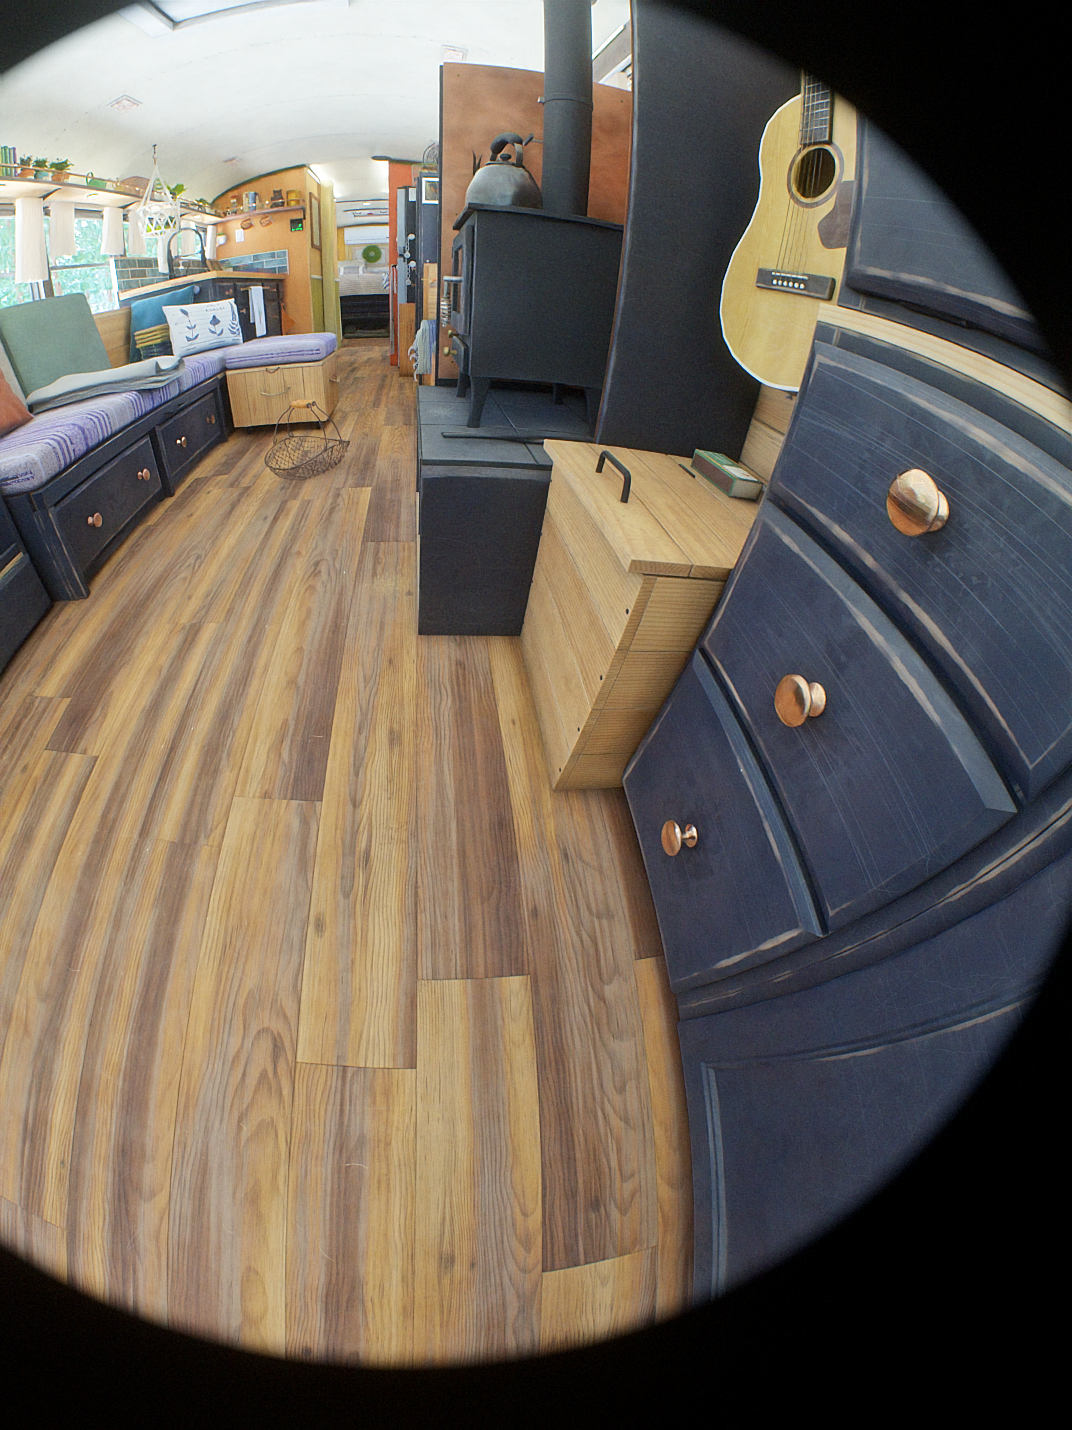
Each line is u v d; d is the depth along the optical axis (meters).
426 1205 0.303
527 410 1.024
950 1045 0.085
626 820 0.693
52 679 0.918
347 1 0.459
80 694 0.887
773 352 0.397
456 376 1.159
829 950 0.229
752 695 0.361
